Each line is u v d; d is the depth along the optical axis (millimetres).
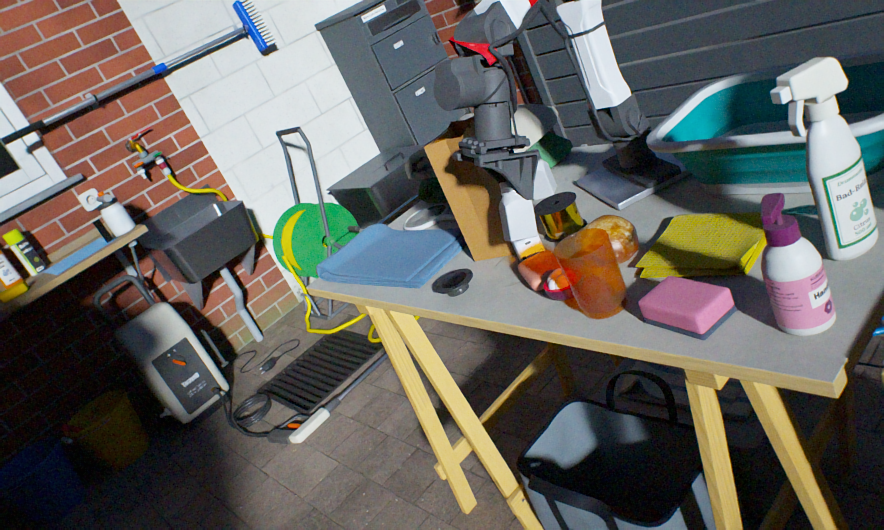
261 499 2281
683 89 2848
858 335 721
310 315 3448
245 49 3464
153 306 2944
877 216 886
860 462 1473
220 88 3390
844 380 696
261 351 3347
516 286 1135
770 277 739
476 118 1041
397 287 1338
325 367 2949
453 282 1191
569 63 3179
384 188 3368
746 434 1356
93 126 3038
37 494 2663
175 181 3173
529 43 3271
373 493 2066
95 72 3038
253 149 3504
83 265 2636
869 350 1733
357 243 1562
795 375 711
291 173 3434
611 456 1589
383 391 2548
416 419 2303
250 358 3330
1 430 2850
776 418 846
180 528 2334
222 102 3398
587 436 1592
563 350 2017
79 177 2964
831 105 766
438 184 1649
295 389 2853
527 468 1473
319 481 2232
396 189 3419
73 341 3010
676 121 1168
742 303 848
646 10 2762
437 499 1926
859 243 824
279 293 3613
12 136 2780
